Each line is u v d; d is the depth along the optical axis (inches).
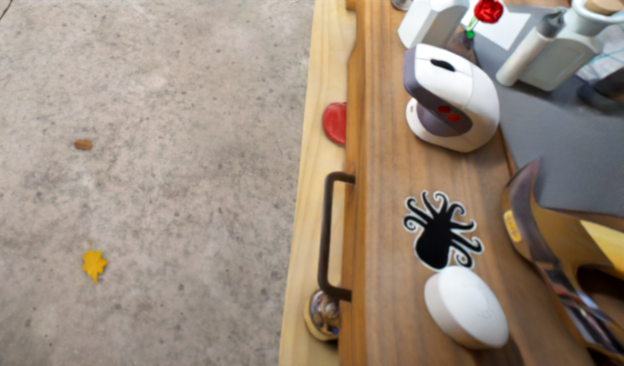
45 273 44.26
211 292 44.01
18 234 46.73
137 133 55.96
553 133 18.83
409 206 16.41
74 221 48.15
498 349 13.75
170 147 54.87
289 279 39.05
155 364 39.66
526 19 23.60
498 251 15.44
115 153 53.98
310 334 36.12
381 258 15.10
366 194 16.75
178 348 40.52
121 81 61.26
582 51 18.39
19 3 70.64
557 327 14.37
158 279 44.60
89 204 49.57
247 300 43.63
